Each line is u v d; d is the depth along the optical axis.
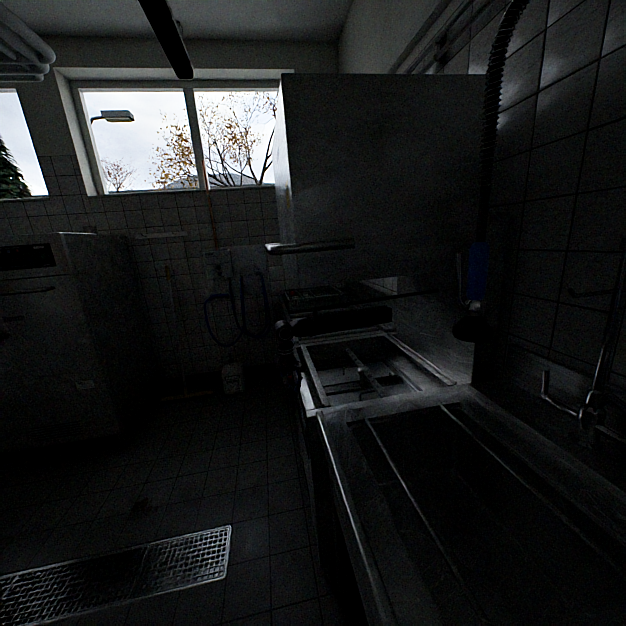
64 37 2.048
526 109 0.835
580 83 0.694
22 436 1.891
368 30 1.772
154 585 1.313
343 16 2.077
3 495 1.753
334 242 0.755
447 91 0.744
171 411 2.515
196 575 1.244
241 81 2.446
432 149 0.776
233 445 2.027
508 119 0.896
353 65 2.072
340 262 0.813
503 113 0.911
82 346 1.807
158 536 1.425
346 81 0.697
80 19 1.917
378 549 0.514
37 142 2.177
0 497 1.740
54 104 2.136
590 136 0.686
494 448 0.782
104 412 1.945
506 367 0.992
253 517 1.484
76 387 1.869
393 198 0.792
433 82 0.732
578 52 0.690
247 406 2.497
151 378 2.592
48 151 2.203
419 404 0.930
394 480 0.950
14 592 1.327
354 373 1.423
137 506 1.602
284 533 1.390
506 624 0.590
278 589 1.169
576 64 0.697
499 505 0.789
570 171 0.738
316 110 0.702
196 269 2.616
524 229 0.886
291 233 0.849
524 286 0.909
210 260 2.522
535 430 0.745
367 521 0.566
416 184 0.793
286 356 1.011
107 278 2.066
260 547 1.335
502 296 0.999
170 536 1.420
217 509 1.545
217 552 1.352
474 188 0.825
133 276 2.476
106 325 1.983
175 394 2.804
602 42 0.644
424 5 1.226
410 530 0.790
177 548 1.363
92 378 1.872
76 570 1.302
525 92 0.832
